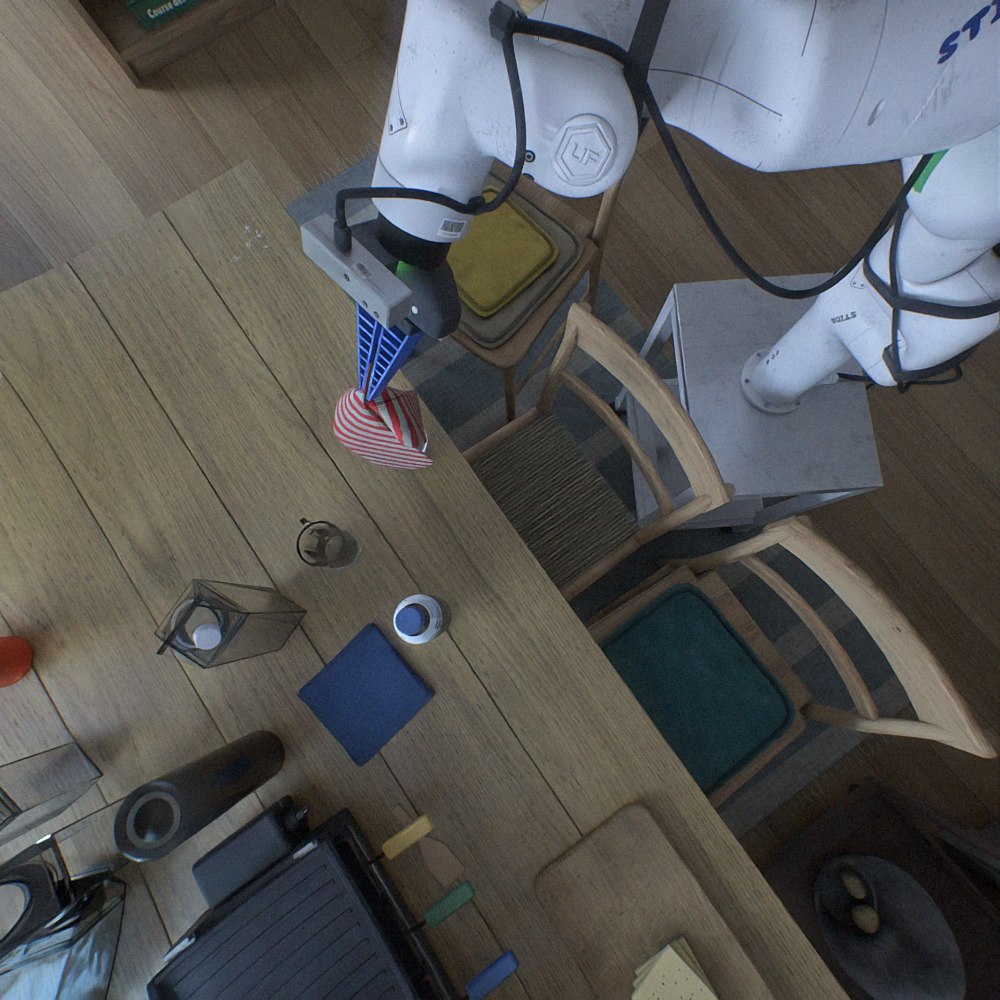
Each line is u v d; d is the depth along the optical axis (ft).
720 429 3.296
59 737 2.794
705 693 3.660
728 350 3.380
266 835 2.436
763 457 3.263
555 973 2.588
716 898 2.632
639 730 2.764
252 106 6.274
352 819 2.639
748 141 1.301
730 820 4.941
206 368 3.121
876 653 5.171
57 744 2.789
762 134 1.258
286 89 6.307
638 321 5.783
